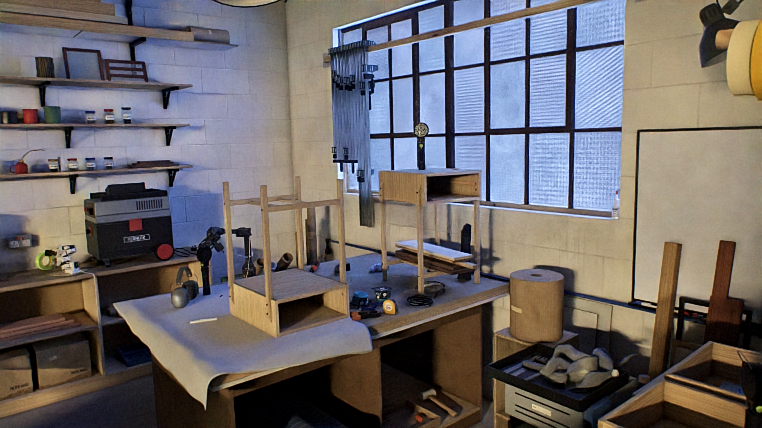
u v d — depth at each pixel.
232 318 2.785
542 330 2.767
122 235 4.051
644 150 2.758
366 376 2.934
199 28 4.542
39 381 3.807
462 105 3.790
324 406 3.301
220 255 5.020
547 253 3.270
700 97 2.546
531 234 3.344
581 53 3.080
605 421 1.449
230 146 4.998
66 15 3.818
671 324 2.656
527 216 3.353
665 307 2.639
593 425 2.142
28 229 4.033
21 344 3.940
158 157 4.593
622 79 2.916
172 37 4.283
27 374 3.757
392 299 2.791
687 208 2.629
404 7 4.008
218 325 2.683
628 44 2.777
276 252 5.396
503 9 3.451
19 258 4.011
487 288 3.222
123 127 4.398
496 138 3.595
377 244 4.520
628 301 2.913
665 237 2.722
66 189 4.172
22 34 3.915
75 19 3.882
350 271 3.731
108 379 4.080
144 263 4.161
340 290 2.761
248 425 2.841
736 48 0.666
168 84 4.269
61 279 3.764
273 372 2.440
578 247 3.108
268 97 5.206
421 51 4.043
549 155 3.303
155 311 2.936
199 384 2.136
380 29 4.369
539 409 2.264
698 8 2.515
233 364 2.192
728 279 2.458
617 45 2.911
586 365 2.344
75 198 4.216
